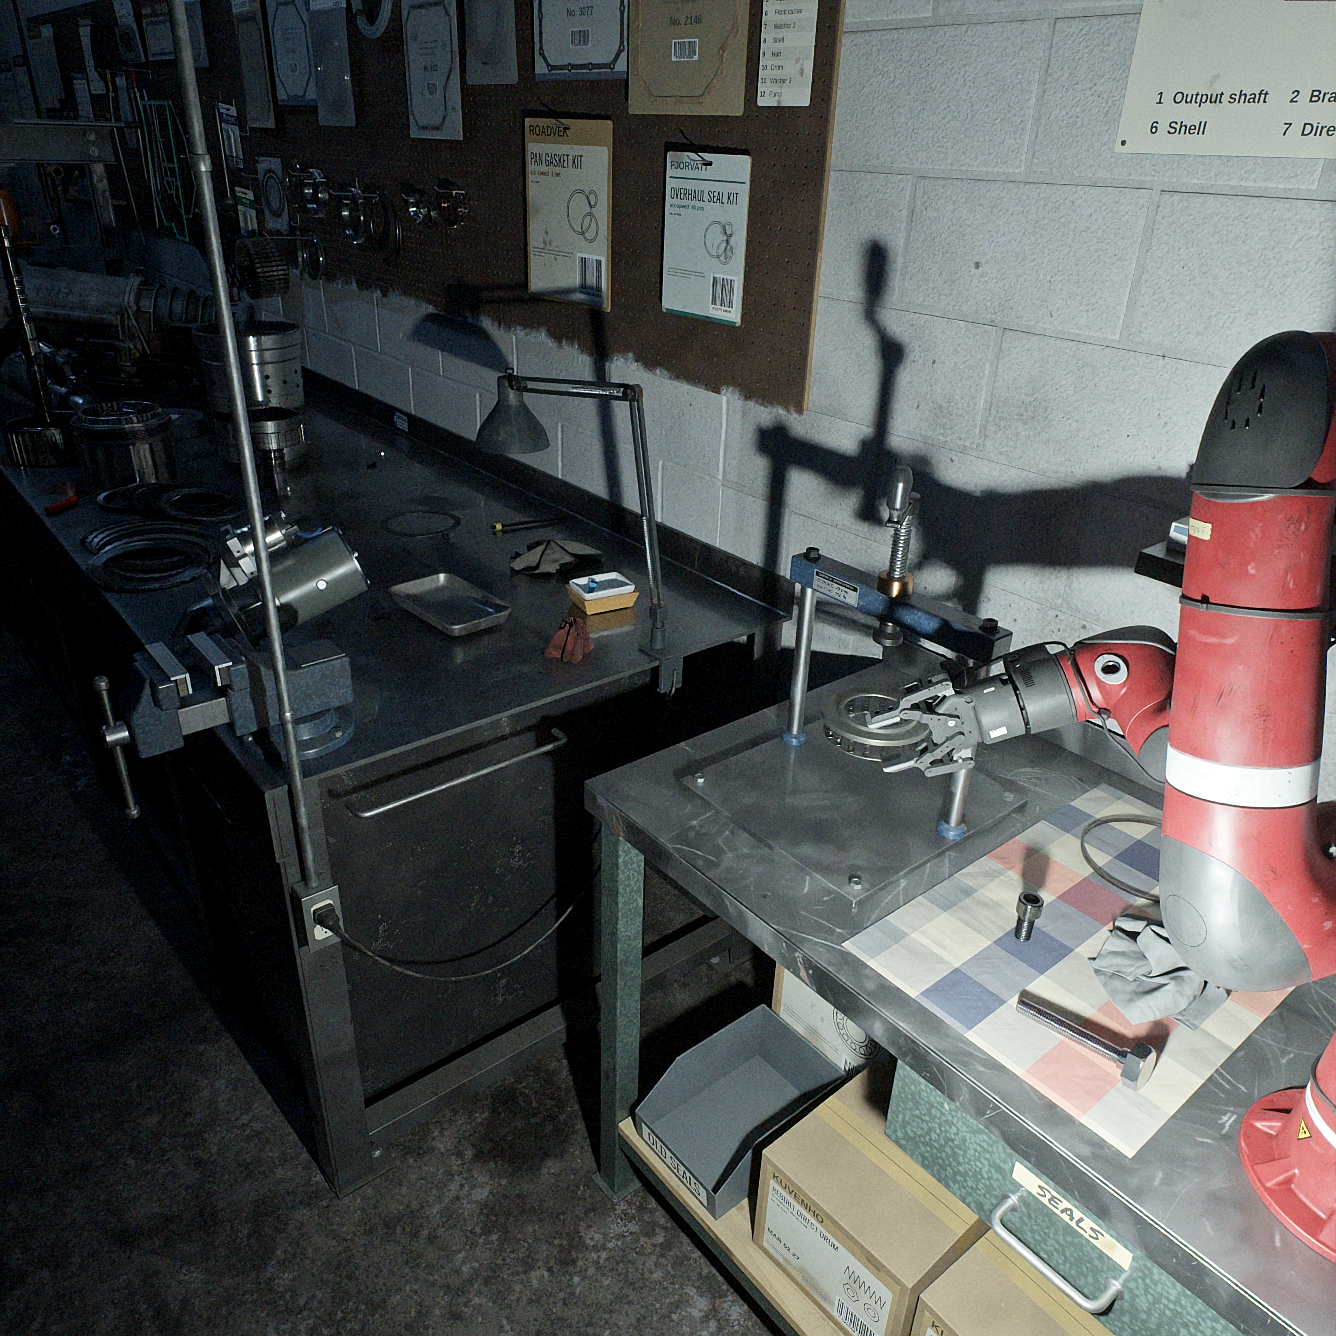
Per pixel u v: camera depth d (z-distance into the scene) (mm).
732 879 1367
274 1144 2019
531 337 2555
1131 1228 975
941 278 1660
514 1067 2128
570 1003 2238
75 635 2873
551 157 2261
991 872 1396
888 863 1390
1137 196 1395
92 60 4655
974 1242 1513
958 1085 1106
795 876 1377
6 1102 2084
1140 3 1331
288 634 1977
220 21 3569
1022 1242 1112
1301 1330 865
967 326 1647
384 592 2170
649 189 2086
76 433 2658
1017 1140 1060
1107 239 1441
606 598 2093
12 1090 2110
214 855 2127
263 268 3539
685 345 2127
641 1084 2176
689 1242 1869
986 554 1734
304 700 1601
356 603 2116
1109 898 1356
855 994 1200
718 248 1952
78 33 4758
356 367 3476
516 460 2812
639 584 2256
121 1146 2003
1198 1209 962
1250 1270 910
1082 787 1595
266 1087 2137
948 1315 1352
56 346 3541
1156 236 1390
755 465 2108
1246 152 1278
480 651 1940
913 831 1457
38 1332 1693
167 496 2557
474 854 1935
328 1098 1821
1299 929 795
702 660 2420
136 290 3564
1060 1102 1062
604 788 1548
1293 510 729
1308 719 764
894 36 1610
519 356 2678
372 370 3375
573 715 1964
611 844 1592
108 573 2178
